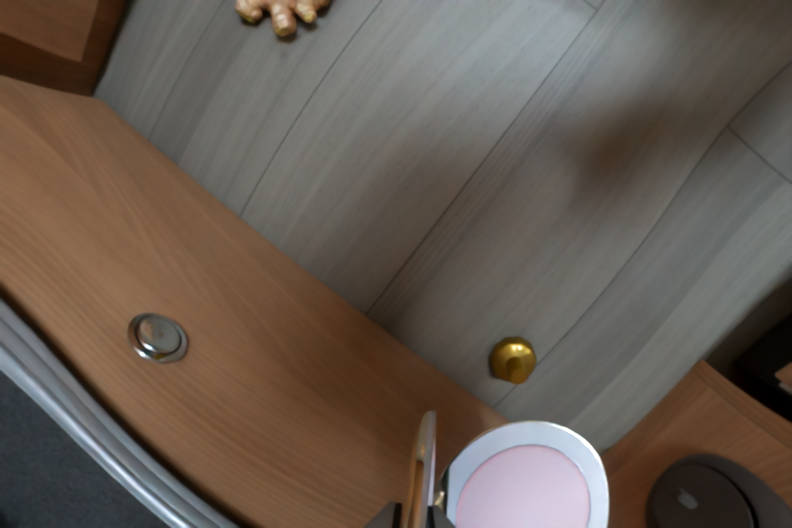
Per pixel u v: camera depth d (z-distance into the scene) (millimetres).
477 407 320
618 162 264
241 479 136
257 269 284
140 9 304
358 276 332
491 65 266
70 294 144
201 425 146
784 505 172
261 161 322
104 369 131
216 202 329
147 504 101
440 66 274
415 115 288
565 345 311
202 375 169
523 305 310
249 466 145
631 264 282
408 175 302
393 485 186
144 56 317
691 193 254
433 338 333
